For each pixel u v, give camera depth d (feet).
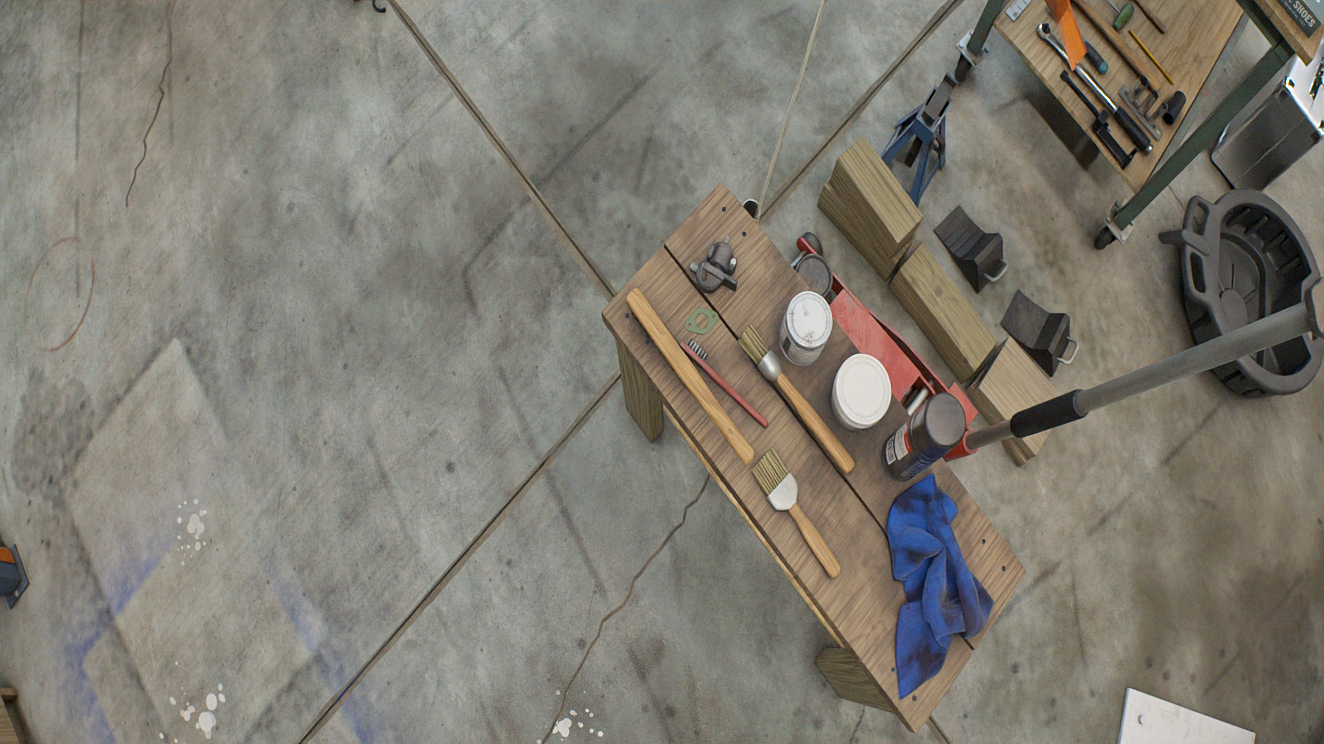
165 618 5.160
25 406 5.543
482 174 5.980
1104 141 5.146
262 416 5.529
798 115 6.099
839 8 6.355
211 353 5.647
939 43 6.285
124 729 4.952
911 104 6.134
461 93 6.162
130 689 5.025
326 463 5.447
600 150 6.023
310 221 5.902
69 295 5.780
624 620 5.201
